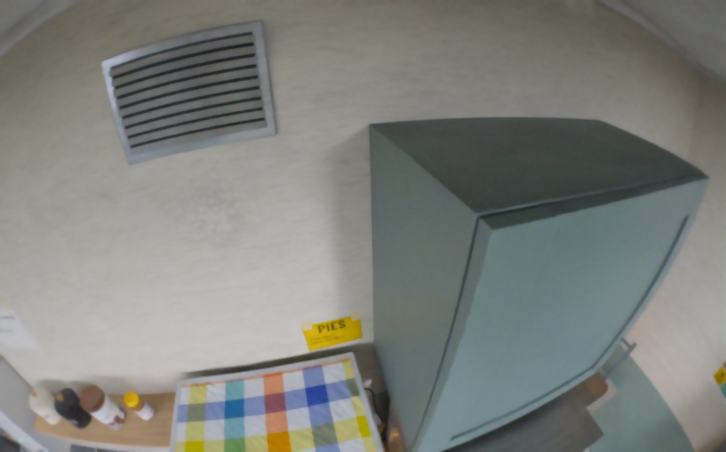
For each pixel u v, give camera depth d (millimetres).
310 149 446
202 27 312
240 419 551
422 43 394
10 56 201
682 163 331
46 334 487
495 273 221
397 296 455
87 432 529
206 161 413
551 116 514
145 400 661
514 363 364
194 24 306
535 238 212
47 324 474
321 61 379
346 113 429
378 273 560
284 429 537
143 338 566
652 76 512
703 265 733
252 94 370
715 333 628
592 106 523
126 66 298
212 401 582
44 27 214
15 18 149
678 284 877
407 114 451
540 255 226
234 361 673
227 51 332
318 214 511
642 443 936
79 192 370
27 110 267
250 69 353
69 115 305
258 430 532
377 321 651
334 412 570
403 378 500
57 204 364
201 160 410
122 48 289
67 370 566
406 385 486
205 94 351
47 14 195
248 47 336
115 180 382
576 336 397
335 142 449
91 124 327
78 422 519
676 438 697
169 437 582
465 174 268
